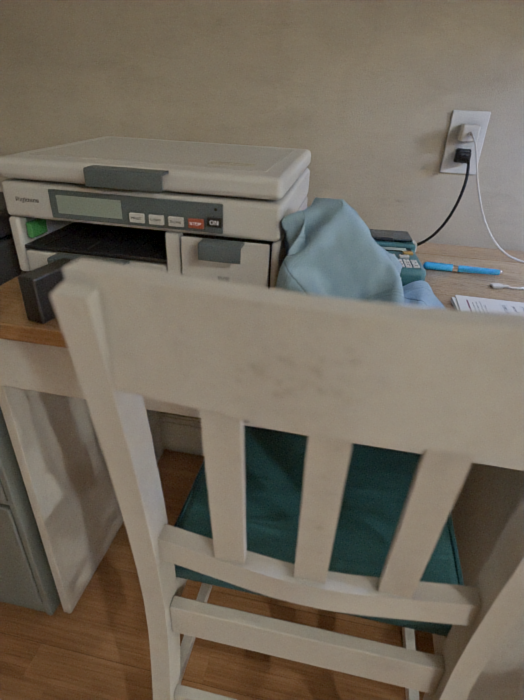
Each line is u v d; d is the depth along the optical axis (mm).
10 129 1097
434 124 917
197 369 339
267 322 302
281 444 847
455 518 1023
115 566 1132
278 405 332
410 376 299
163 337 335
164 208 639
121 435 413
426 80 885
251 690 913
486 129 900
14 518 866
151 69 972
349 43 881
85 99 1029
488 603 464
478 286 796
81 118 1051
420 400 308
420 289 733
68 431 919
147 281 317
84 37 968
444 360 291
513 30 823
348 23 866
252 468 791
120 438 417
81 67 998
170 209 638
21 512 866
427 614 495
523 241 989
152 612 612
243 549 494
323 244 607
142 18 930
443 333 282
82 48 979
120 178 607
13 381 680
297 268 620
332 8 860
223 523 472
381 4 843
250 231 633
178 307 318
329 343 297
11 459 818
